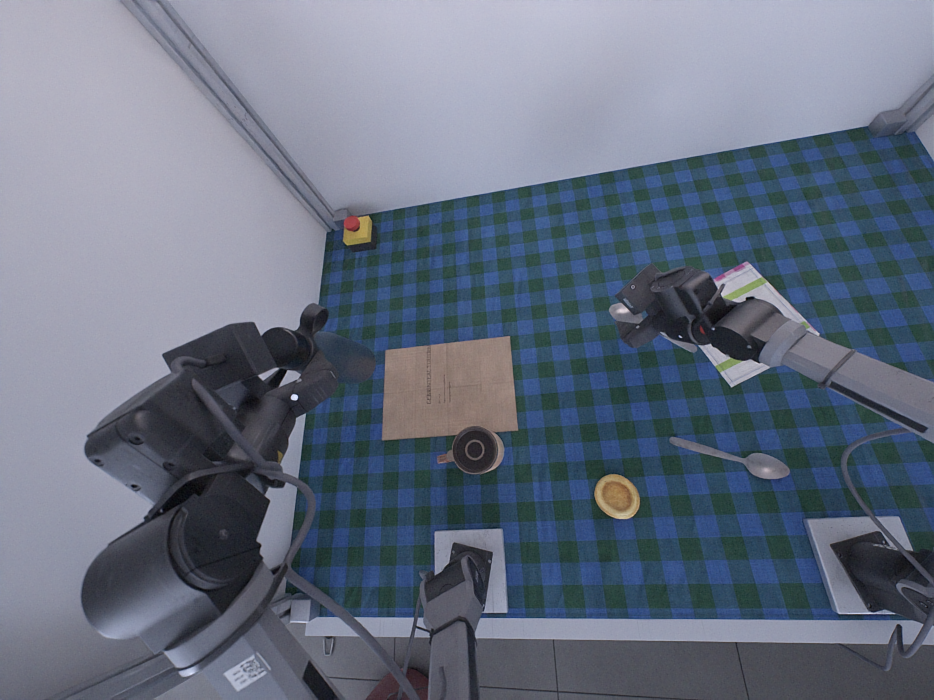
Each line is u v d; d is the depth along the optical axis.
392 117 0.755
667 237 0.828
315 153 0.827
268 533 0.694
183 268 0.580
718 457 0.663
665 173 0.886
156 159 0.555
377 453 0.781
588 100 0.742
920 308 0.685
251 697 0.205
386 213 1.006
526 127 0.792
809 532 0.595
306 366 0.427
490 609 0.635
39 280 0.406
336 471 0.784
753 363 0.703
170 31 0.565
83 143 0.462
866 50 0.678
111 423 0.214
